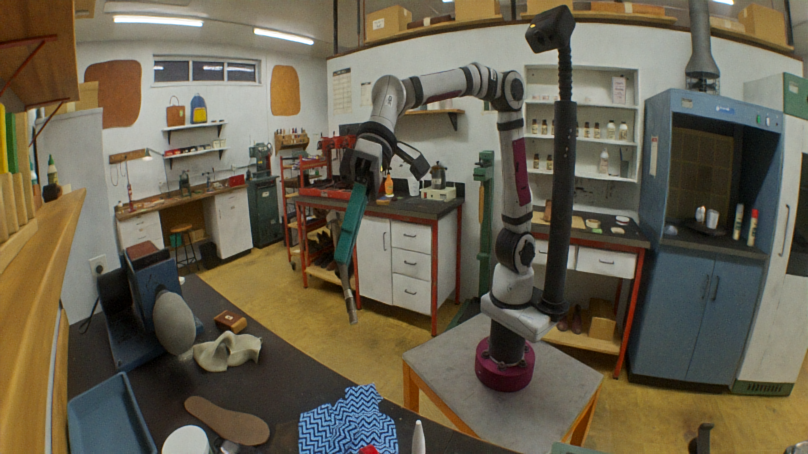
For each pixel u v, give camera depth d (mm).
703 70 1217
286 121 5259
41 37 236
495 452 471
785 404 778
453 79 525
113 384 473
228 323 806
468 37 2402
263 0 2873
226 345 684
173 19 2527
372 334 2465
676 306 1345
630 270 1554
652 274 1462
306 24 3872
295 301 2963
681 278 1312
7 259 73
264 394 603
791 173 773
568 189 577
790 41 821
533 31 525
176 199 3201
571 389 651
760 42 1007
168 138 3346
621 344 1647
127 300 761
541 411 608
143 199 3071
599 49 1851
